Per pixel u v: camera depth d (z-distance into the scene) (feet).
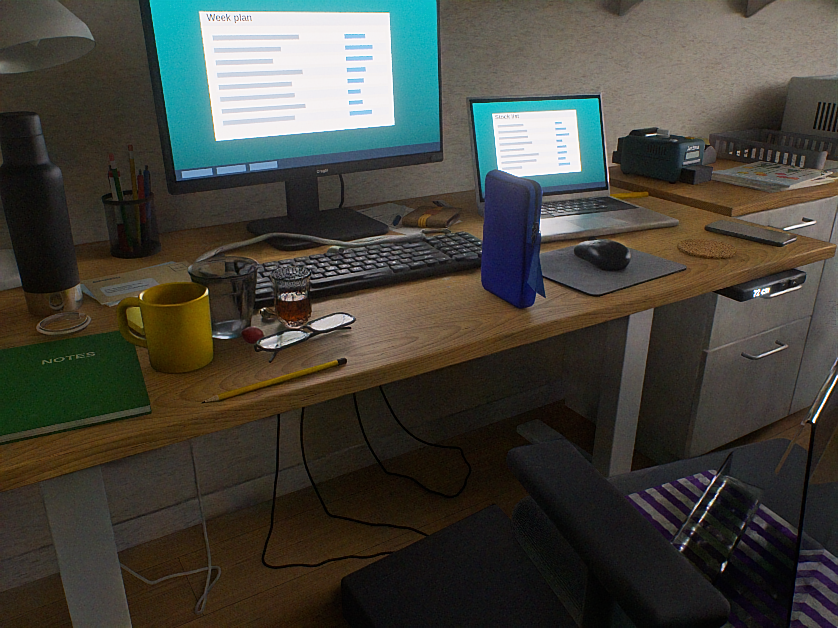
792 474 3.154
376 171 5.265
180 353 2.621
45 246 3.023
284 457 5.676
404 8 4.229
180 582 4.891
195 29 3.609
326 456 5.901
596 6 5.849
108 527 3.487
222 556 5.129
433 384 6.271
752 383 6.054
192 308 2.586
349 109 4.198
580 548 1.892
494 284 3.388
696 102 6.883
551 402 7.209
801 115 7.217
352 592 4.425
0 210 4.055
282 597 4.773
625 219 4.555
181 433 2.370
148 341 2.633
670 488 3.033
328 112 4.129
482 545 4.863
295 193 4.457
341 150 4.238
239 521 5.485
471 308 3.283
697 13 6.493
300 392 2.569
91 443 2.227
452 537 4.886
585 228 4.349
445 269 3.696
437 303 3.336
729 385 5.864
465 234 4.123
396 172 5.359
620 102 6.348
